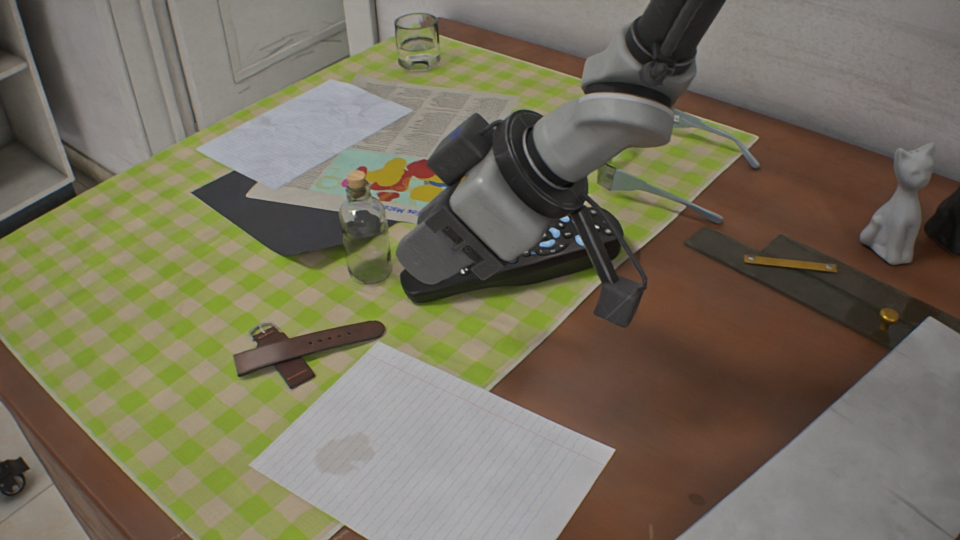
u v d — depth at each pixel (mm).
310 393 606
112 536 760
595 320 665
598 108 428
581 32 1056
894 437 532
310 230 768
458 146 482
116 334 660
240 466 553
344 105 962
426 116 936
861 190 807
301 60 2421
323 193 816
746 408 587
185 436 574
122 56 1968
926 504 489
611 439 569
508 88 990
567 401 598
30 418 587
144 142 2124
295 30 2355
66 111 2455
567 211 481
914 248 731
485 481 542
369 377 618
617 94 423
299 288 702
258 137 911
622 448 562
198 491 536
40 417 588
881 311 636
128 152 2268
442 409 592
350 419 585
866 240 723
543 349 640
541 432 574
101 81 2146
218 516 520
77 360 636
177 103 2156
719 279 702
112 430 578
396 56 1072
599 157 458
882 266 711
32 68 2159
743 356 629
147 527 513
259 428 580
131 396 605
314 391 608
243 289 703
